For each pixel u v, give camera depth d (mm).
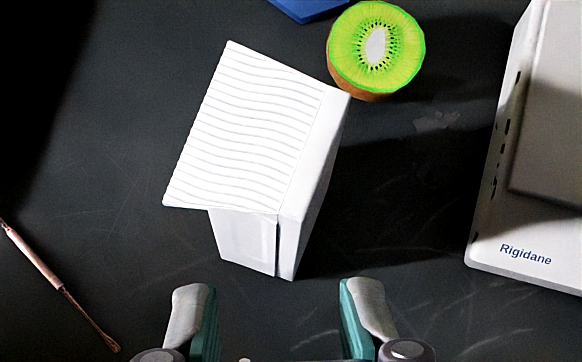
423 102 449
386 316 215
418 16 453
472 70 451
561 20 398
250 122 317
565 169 391
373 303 220
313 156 308
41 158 439
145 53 446
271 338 435
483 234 412
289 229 323
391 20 415
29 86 442
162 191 440
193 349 200
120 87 444
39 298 432
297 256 373
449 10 454
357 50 413
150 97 444
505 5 456
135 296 434
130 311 433
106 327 432
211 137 319
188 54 447
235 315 435
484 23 454
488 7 455
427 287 440
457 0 455
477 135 448
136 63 445
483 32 454
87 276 434
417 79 450
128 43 446
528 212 399
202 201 315
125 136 441
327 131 309
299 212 306
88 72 444
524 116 394
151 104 443
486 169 429
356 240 441
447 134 448
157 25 448
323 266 439
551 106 394
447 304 439
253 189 312
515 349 439
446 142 447
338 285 438
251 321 435
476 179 446
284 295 437
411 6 454
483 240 413
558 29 398
